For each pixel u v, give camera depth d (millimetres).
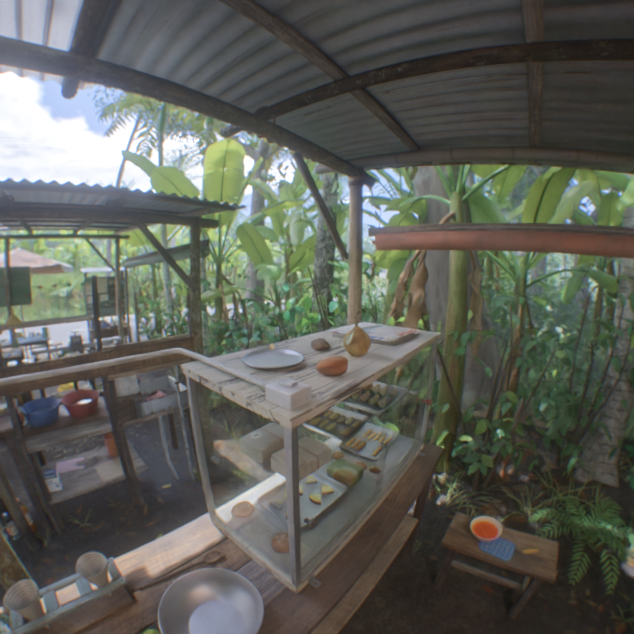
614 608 624
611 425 1441
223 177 3124
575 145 808
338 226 6210
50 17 334
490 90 692
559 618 711
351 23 512
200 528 777
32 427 1357
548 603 814
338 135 1277
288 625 468
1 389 997
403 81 754
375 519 853
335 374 667
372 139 1263
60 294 10169
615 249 780
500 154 1004
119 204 1326
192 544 703
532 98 613
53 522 1169
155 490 1878
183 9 442
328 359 674
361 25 529
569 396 1419
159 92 635
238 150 2722
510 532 1041
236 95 909
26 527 986
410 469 1128
